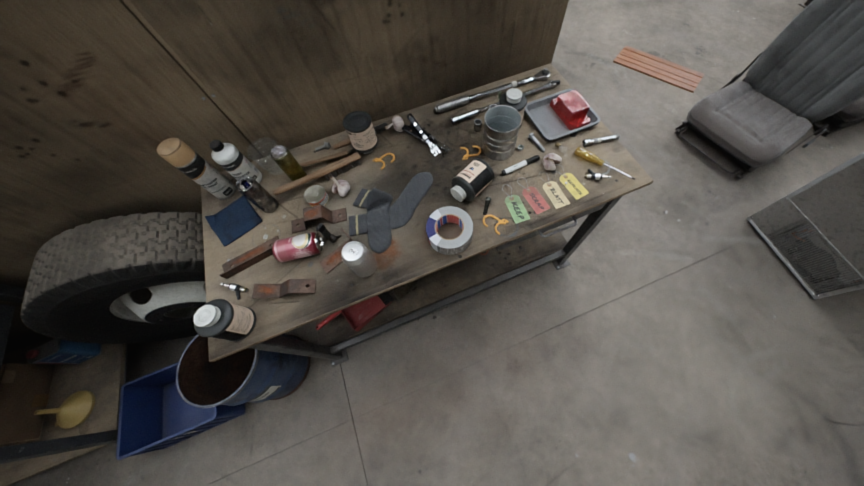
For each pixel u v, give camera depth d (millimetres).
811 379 1385
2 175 835
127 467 1363
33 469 1221
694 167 1912
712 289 1581
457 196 912
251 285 868
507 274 1506
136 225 1008
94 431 1270
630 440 1319
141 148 916
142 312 1152
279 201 989
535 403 1396
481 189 916
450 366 1481
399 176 1009
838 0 1506
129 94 792
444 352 1510
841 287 1450
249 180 869
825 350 1434
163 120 875
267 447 1371
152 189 1044
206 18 724
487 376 1454
